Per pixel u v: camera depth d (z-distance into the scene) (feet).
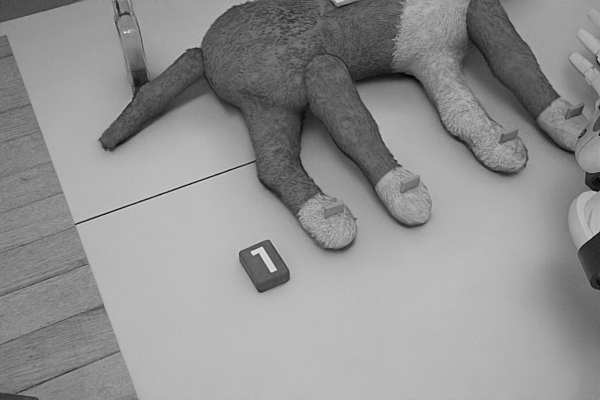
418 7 2.280
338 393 1.747
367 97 2.450
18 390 1.753
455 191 2.170
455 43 2.333
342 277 1.969
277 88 2.106
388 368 1.790
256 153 2.148
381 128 2.350
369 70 2.390
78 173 2.227
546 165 2.238
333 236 1.960
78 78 2.524
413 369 1.788
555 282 1.954
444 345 1.831
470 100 2.259
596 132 1.637
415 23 2.283
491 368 1.788
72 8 2.798
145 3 2.817
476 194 2.162
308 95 2.112
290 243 2.046
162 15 2.765
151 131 2.347
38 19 2.752
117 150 2.292
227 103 2.434
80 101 2.445
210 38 2.268
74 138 2.328
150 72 2.543
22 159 2.262
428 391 1.749
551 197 2.152
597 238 1.434
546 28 2.696
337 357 1.811
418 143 2.304
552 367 1.789
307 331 1.860
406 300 1.919
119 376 1.775
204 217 2.110
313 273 1.978
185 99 2.448
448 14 2.287
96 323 1.874
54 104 2.436
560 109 2.232
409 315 1.889
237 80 2.186
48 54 2.612
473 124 2.224
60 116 2.397
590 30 2.687
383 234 2.065
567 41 2.644
